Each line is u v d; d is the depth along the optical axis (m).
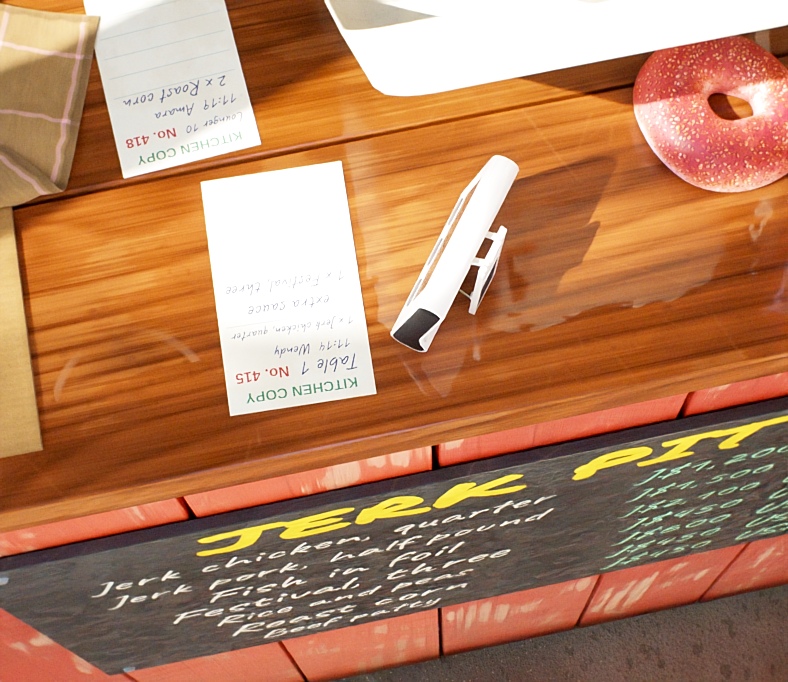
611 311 0.898
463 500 1.034
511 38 0.732
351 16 0.903
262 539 1.022
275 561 1.092
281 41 0.949
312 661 1.622
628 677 1.787
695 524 1.284
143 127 0.934
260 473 0.899
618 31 0.737
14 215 0.922
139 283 0.908
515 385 0.887
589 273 0.904
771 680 1.782
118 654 1.309
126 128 0.935
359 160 0.927
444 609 1.488
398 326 0.868
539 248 0.909
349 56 0.945
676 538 1.326
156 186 0.925
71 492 0.875
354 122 0.933
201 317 0.902
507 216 0.915
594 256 0.907
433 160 0.926
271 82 0.942
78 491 0.875
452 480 0.977
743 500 1.230
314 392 0.887
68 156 0.925
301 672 1.735
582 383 0.886
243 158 0.929
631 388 0.890
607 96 0.935
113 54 0.948
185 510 0.964
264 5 0.956
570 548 1.270
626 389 0.890
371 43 0.727
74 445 0.883
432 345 0.894
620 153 0.924
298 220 0.916
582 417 0.939
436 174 0.923
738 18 0.742
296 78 0.942
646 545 1.328
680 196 0.916
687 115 0.900
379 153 0.927
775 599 1.807
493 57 0.736
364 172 0.924
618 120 0.930
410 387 0.888
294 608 1.272
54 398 0.890
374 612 1.365
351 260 0.909
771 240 0.908
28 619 1.110
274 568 1.113
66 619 1.135
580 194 0.918
